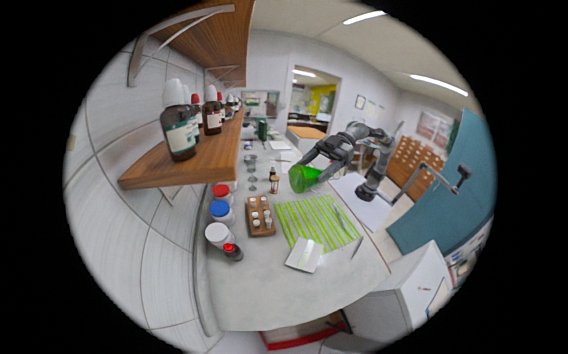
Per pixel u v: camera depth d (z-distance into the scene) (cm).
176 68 11.3
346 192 80.2
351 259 29.3
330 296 19.7
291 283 24.2
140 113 8.5
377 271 24.1
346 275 25.2
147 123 11.1
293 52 97.5
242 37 9.5
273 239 36.3
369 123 213.9
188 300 9.8
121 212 6.2
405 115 170.7
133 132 8.3
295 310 16.5
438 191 55.0
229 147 13.4
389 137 38.0
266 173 66.7
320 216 45.2
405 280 14.1
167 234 15.6
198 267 20.1
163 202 17.0
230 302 16.9
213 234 26.8
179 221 21.5
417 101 116.9
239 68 33.0
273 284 23.7
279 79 131.1
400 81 108.0
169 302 5.2
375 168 62.9
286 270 27.7
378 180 63.4
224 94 72.7
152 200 13.7
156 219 13.7
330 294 20.3
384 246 102.2
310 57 105.8
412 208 87.7
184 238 21.3
